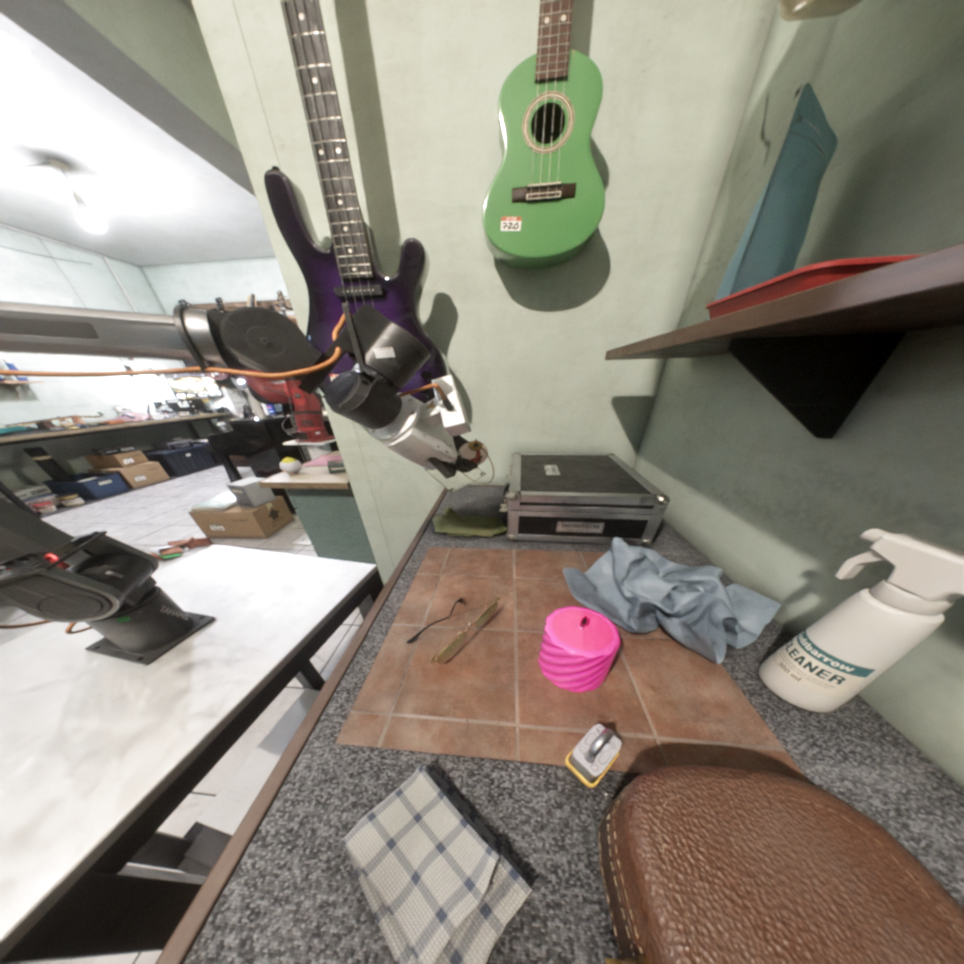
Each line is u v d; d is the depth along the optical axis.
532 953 0.174
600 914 0.186
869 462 0.310
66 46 0.929
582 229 0.525
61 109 1.532
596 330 0.696
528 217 0.523
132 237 2.837
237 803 0.582
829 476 0.348
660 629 0.395
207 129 1.240
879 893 0.140
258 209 2.438
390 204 0.602
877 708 0.298
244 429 1.995
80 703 0.299
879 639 0.236
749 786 0.178
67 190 2.151
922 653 0.267
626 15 0.456
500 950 0.176
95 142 1.741
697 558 0.548
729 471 0.505
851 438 0.327
